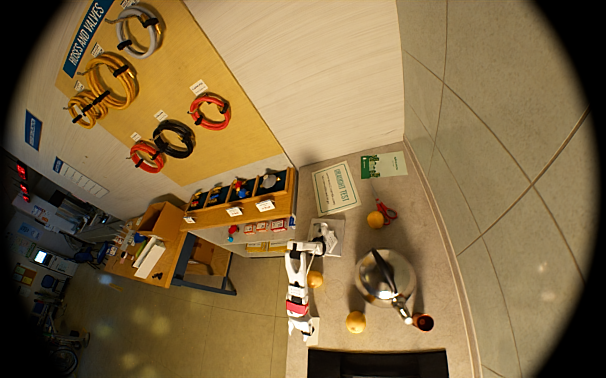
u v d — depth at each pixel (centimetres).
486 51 18.7
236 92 67.6
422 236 58.3
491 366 24.5
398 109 71.3
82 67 51.7
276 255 161.4
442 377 33.5
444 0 22.2
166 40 49.7
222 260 171.2
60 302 380.1
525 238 18.9
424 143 57.7
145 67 56.7
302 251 50.5
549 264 14.3
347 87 65.9
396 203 69.3
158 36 48.2
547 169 14.1
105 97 58.7
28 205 296.7
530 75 13.2
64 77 53.2
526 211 18.5
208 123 75.7
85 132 84.3
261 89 68.4
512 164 20.2
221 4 43.7
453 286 45.8
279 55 57.5
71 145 93.1
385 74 60.1
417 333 43.3
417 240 58.4
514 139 18.8
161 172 113.0
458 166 37.8
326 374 45.7
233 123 80.1
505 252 23.8
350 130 82.7
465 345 35.8
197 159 101.2
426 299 47.4
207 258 173.7
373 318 51.0
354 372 43.4
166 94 67.1
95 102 61.5
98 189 142.5
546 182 14.5
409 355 40.4
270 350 125.4
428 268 52.0
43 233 402.4
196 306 176.8
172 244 125.5
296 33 51.4
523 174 18.3
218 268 167.5
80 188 145.5
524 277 18.9
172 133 85.1
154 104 70.8
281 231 129.3
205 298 178.4
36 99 60.2
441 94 37.0
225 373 124.7
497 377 21.6
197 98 69.4
